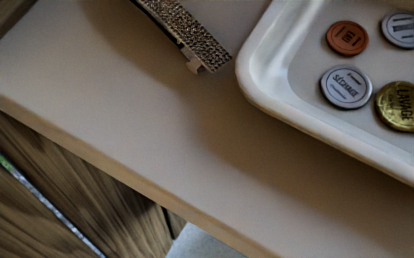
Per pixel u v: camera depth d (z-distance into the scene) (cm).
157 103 23.2
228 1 26.0
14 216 38.4
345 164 21.7
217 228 21.1
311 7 24.9
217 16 25.6
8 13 24.4
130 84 23.7
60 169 41.5
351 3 25.4
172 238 103.3
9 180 35.3
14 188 36.4
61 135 22.9
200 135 22.5
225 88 23.6
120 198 59.0
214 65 23.0
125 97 23.4
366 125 22.2
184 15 23.7
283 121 20.9
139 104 23.2
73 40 25.0
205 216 20.8
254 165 21.8
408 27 24.4
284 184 21.4
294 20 24.3
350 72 23.2
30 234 42.3
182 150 22.1
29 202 39.4
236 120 22.8
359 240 20.2
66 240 50.2
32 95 23.5
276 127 22.6
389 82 23.2
